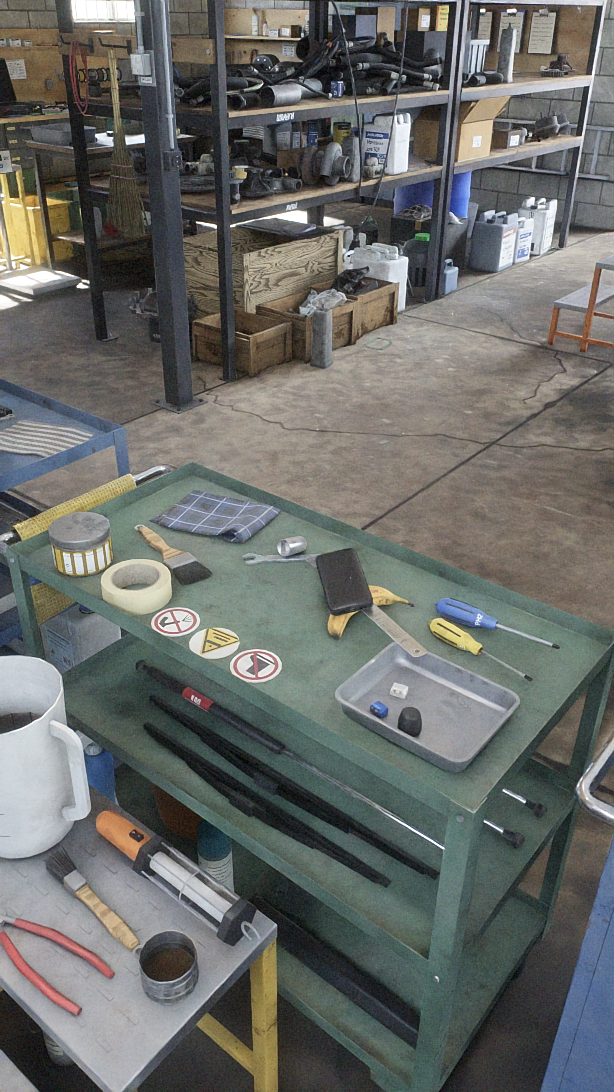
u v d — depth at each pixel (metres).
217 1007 1.688
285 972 1.569
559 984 1.736
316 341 4.669
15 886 1.308
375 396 4.381
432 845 1.406
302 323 4.669
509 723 1.187
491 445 3.898
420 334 5.235
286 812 1.453
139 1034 1.122
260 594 1.443
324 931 1.640
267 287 5.086
